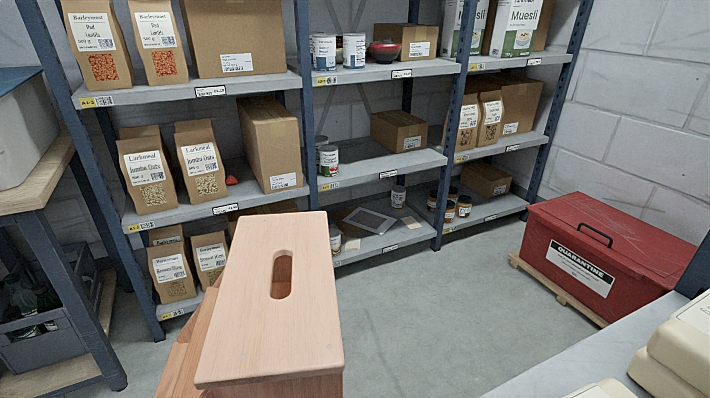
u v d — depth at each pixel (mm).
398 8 1529
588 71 1562
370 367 1208
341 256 1529
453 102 1431
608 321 1315
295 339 586
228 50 1049
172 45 942
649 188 1443
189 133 1087
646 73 1370
